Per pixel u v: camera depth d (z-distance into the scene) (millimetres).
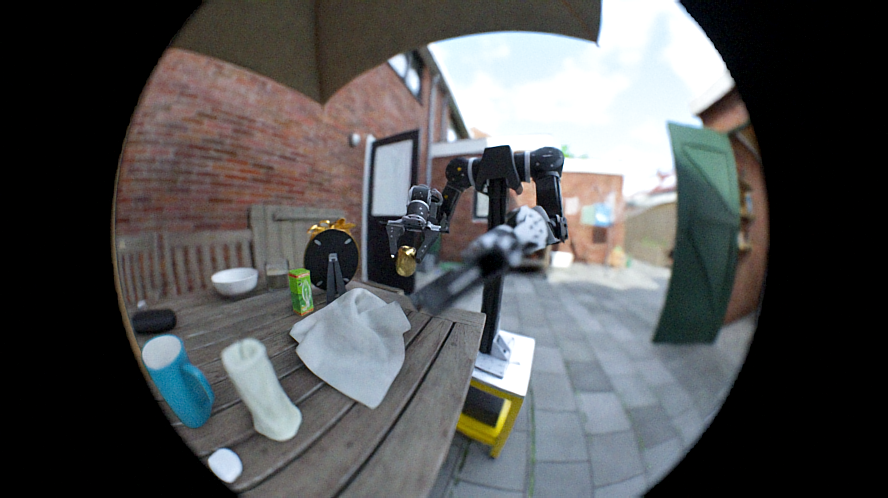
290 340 248
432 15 482
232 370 73
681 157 678
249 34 304
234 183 867
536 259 3180
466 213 3821
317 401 150
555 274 3123
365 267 2338
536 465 347
